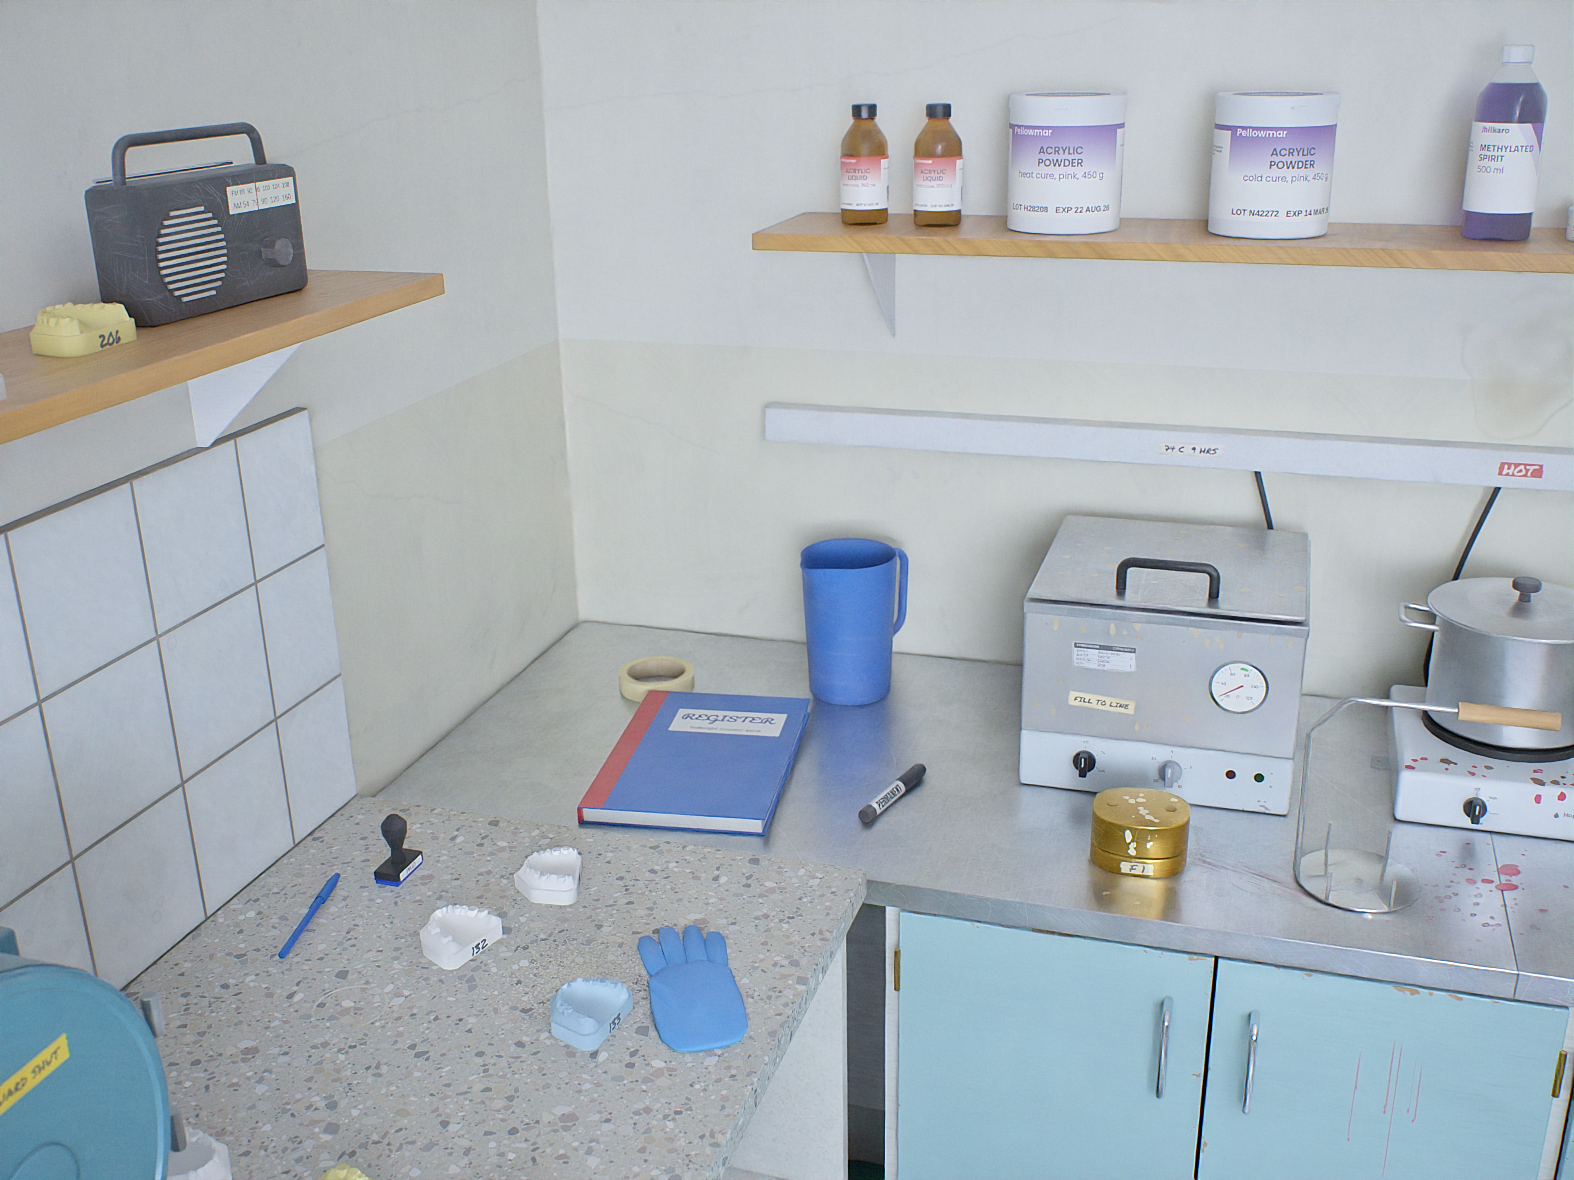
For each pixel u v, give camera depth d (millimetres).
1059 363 1994
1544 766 1687
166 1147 1004
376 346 1759
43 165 1265
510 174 2020
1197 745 1725
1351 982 1494
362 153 1698
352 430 1728
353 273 1483
